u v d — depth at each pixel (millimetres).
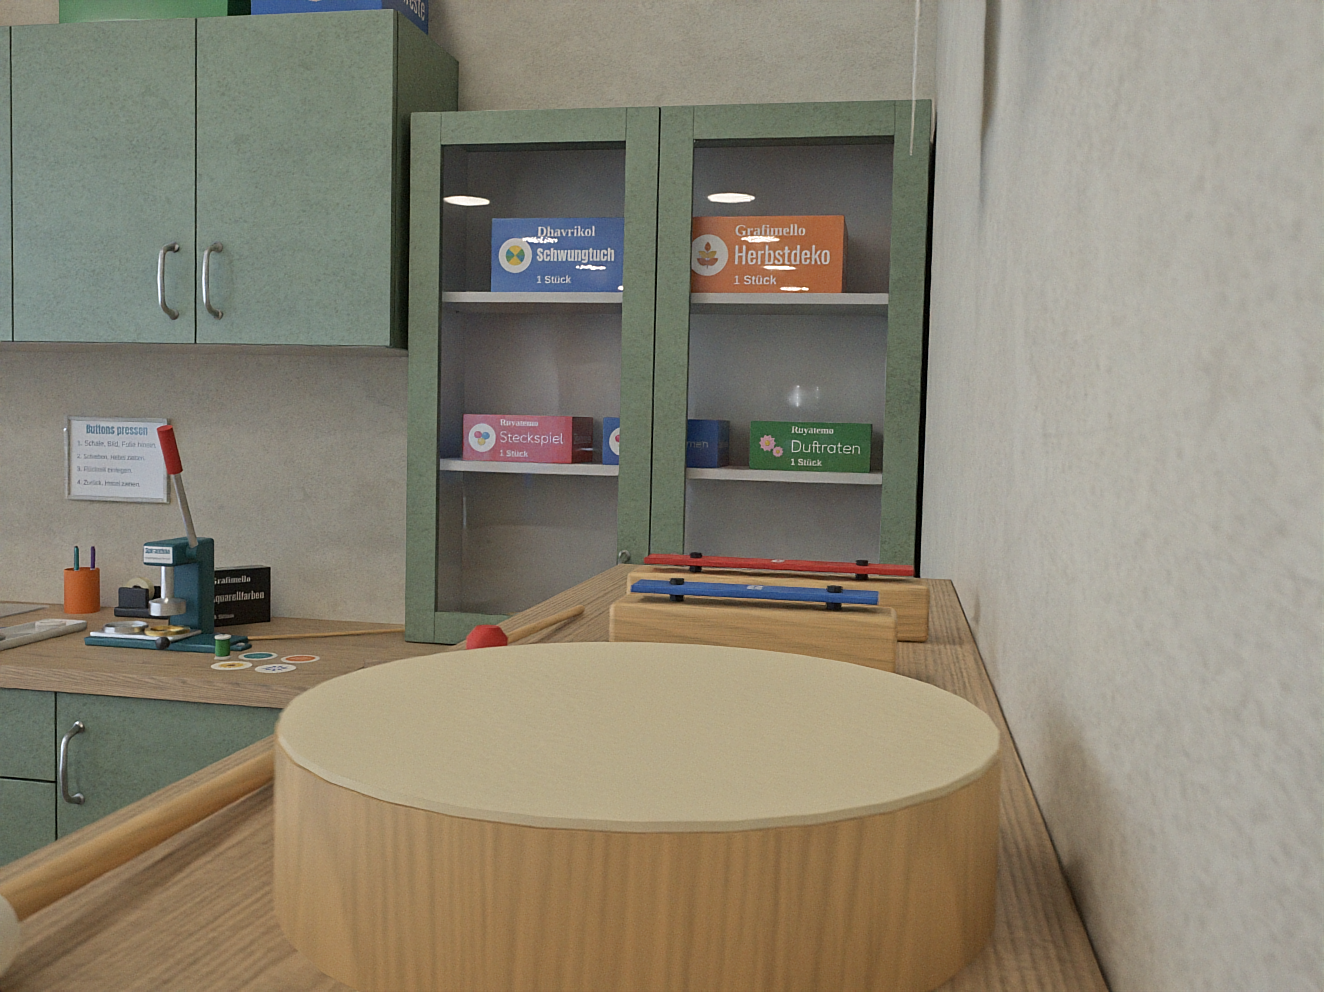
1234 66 205
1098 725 312
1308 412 162
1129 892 266
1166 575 242
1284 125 177
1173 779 230
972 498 823
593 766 284
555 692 361
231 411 2638
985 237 788
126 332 2311
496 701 348
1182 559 229
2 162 2342
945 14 1800
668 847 246
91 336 2326
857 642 603
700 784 272
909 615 725
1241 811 186
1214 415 210
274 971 277
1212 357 213
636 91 2429
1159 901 238
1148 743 252
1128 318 291
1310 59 167
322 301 2230
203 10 2284
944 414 1325
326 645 2328
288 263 2239
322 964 277
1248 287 192
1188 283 232
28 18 2680
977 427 799
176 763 2038
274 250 2243
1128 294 292
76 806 2079
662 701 353
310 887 282
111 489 2695
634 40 2424
